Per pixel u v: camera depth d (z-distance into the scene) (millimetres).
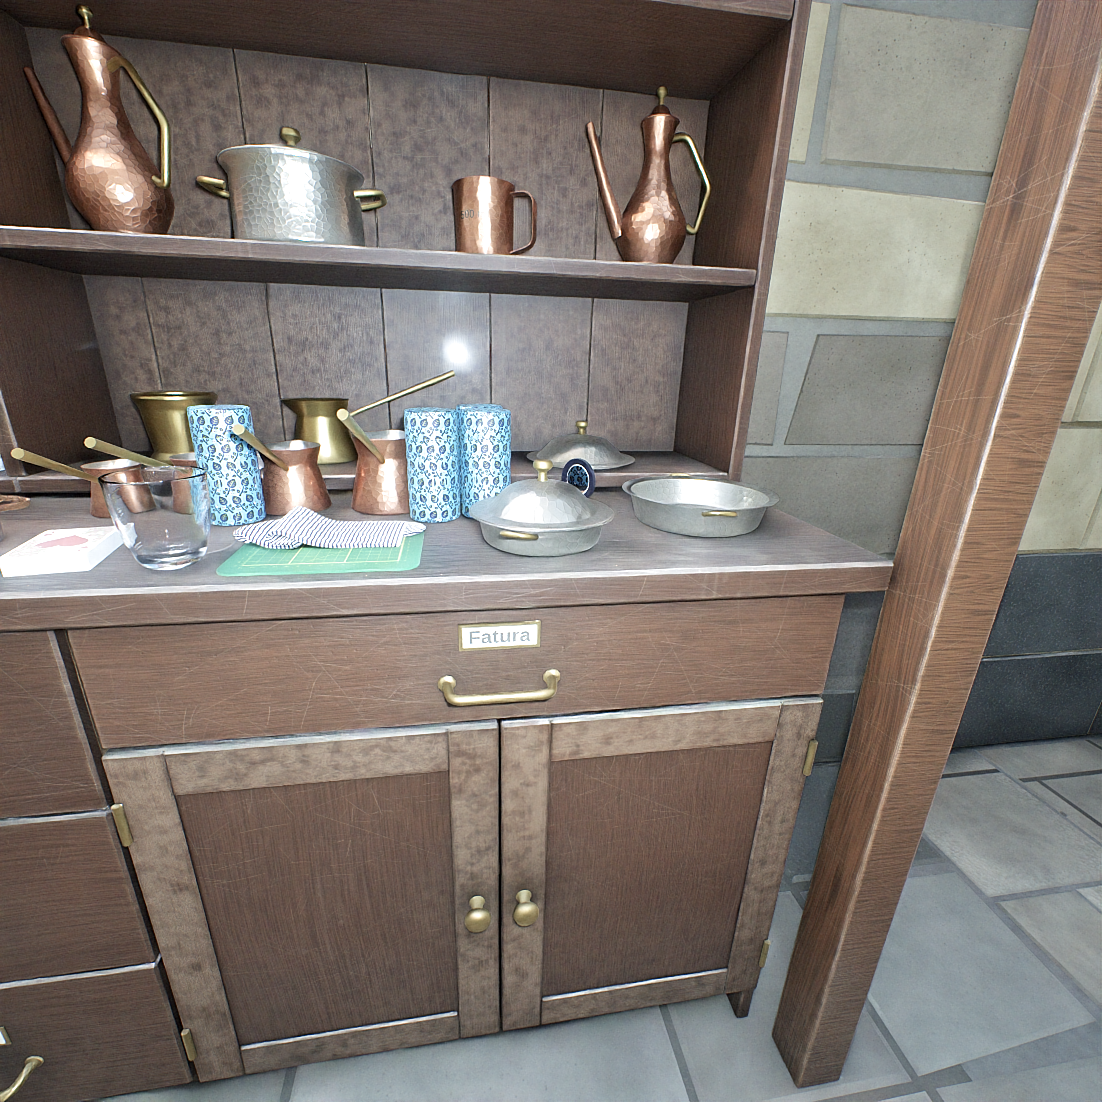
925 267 1039
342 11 677
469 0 650
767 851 715
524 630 546
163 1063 671
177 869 577
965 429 493
